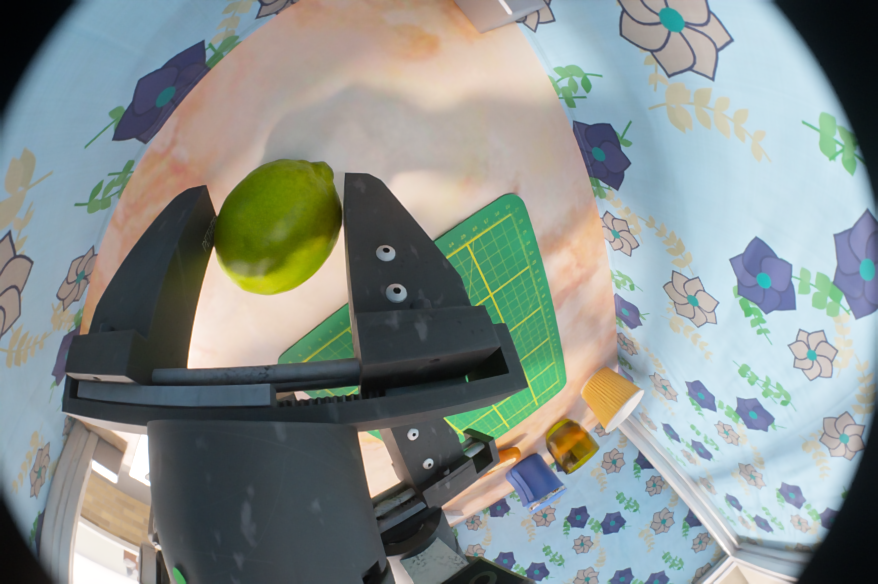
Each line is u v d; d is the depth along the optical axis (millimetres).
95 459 102
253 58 81
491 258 191
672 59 51
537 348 266
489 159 156
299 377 61
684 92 61
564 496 488
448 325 65
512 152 159
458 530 572
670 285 175
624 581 249
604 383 341
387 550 98
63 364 69
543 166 171
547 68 128
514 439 375
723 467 172
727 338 127
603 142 145
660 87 72
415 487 119
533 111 147
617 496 407
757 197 55
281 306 157
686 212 116
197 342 144
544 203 187
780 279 57
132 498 986
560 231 206
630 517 353
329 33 88
